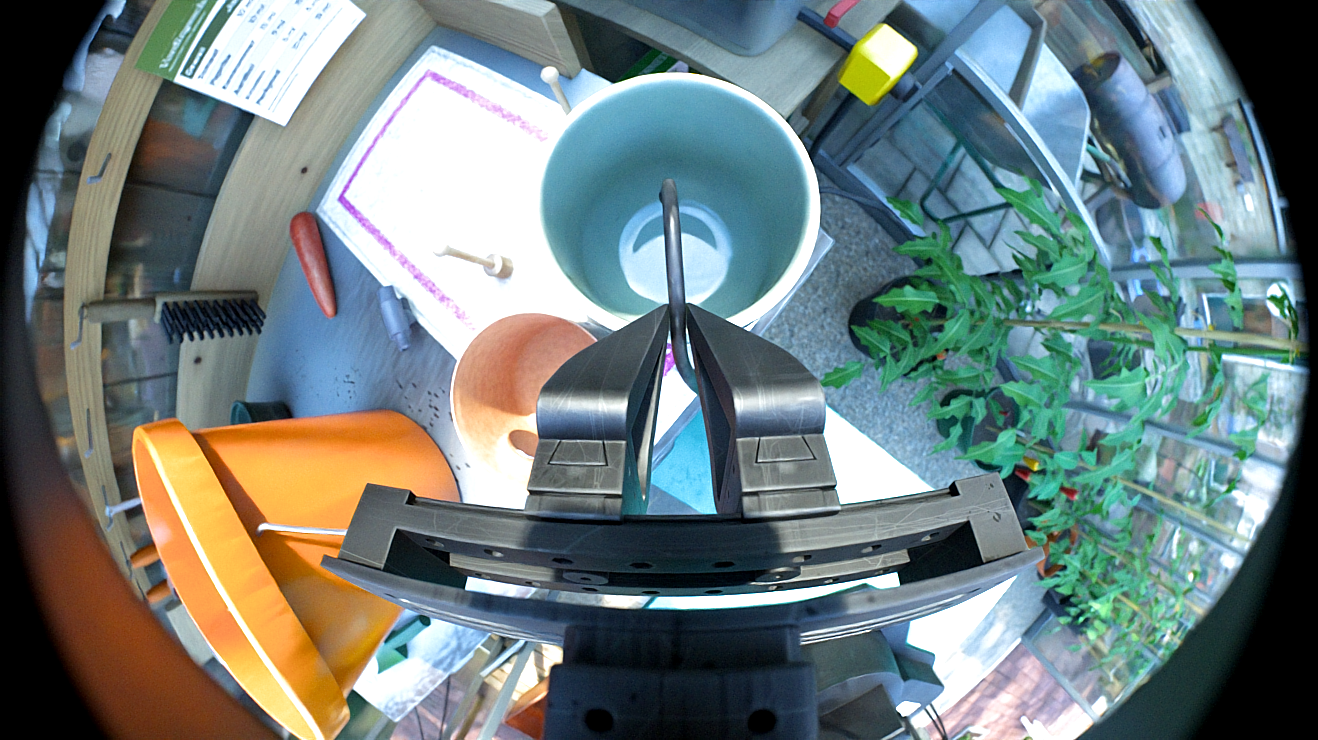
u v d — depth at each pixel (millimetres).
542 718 1061
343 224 329
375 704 459
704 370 122
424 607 57
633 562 62
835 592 296
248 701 398
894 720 176
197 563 136
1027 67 367
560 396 76
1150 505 448
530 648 944
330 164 321
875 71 265
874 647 251
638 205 290
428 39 295
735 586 75
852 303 1106
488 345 248
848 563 75
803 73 321
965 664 1250
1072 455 492
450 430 347
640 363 89
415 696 429
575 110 146
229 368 323
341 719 109
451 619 67
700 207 290
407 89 303
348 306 342
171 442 86
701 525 66
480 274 323
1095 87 363
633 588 78
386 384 348
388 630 203
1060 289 383
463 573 86
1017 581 1170
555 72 194
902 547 62
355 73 254
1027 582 1166
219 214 204
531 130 303
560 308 321
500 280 322
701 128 192
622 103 156
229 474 118
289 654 91
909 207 661
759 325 313
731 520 67
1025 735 1377
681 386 322
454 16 250
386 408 351
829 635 61
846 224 1075
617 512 65
